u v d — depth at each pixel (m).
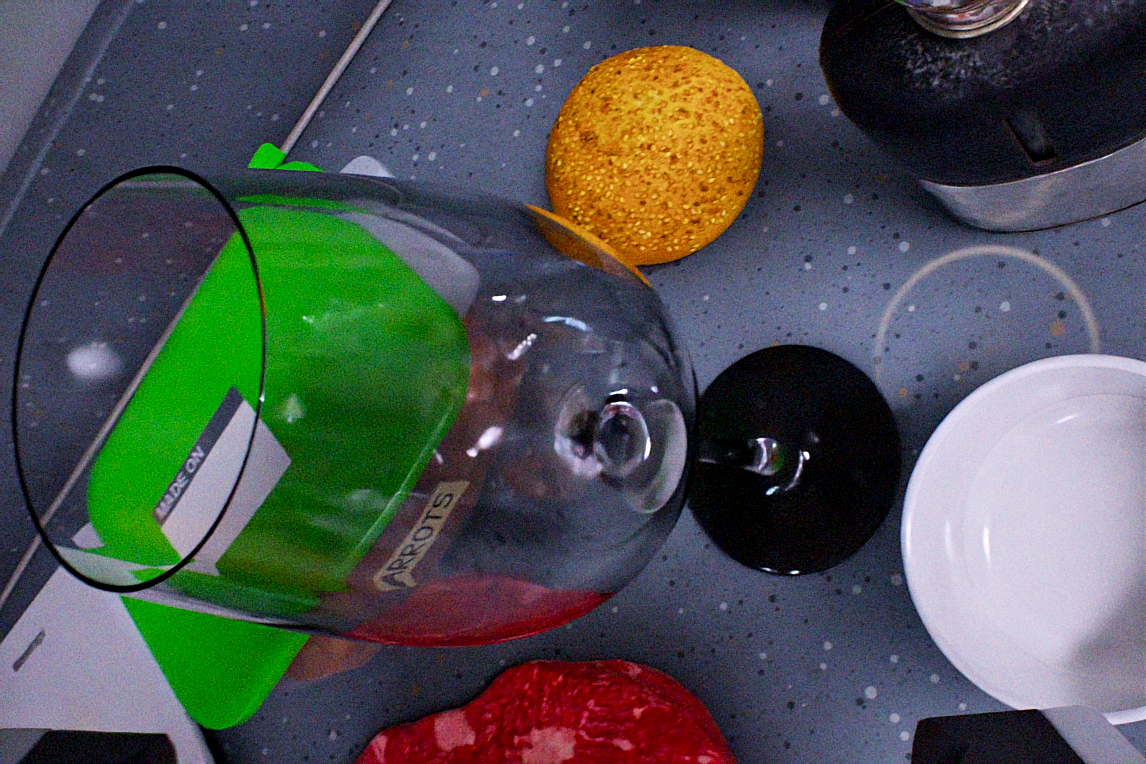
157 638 0.368
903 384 0.316
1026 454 0.290
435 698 0.394
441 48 0.428
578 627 0.365
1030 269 0.300
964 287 0.309
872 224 0.326
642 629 0.353
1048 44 0.199
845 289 0.329
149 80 0.405
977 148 0.231
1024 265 0.301
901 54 0.213
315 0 0.426
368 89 0.447
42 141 0.397
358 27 0.449
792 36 0.347
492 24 0.415
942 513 0.275
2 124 0.405
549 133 0.395
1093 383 0.260
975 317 0.307
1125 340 0.284
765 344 0.341
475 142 0.413
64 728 0.486
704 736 0.319
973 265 0.309
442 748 0.369
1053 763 0.079
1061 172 0.252
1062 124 0.221
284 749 0.433
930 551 0.266
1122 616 0.272
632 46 0.380
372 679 0.411
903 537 0.256
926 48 0.208
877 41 0.216
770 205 0.345
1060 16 0.197
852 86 0.225
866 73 0.221
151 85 0.407
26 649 0.509
